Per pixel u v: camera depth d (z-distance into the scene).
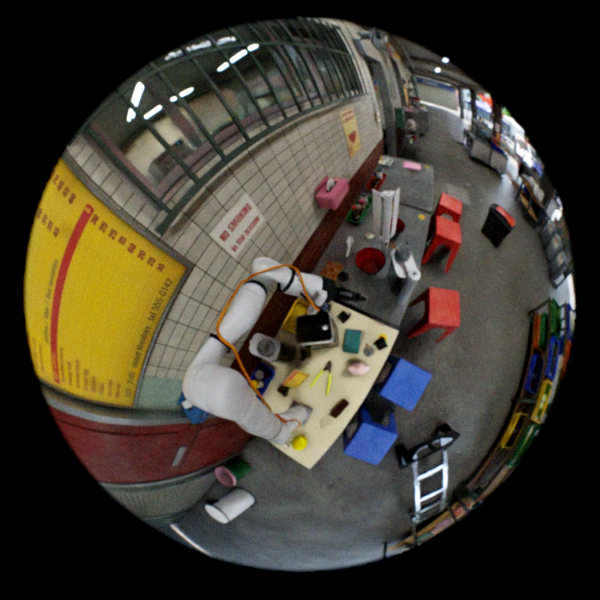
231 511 0.607
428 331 1.275
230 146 0.374
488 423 0.567
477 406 0.750
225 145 0.357
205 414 0.579
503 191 1.203
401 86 1.351
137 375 0.367
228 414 0.214
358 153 1.006
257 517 0.774
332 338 0.654
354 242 1.055
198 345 0.592
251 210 0.563
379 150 1.334
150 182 0.276
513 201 1.045
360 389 0.725
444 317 0.899
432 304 0.963
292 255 0.888
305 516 0.732
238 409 0.233
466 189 1.587
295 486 1.004
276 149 0.508
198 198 0.391
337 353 0.835
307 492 0.936
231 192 0.470
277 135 0.472
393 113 1.323
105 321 0.252
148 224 0.302
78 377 0.138
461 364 1.019
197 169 0.338
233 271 0.620
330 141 0.711
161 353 0.452
